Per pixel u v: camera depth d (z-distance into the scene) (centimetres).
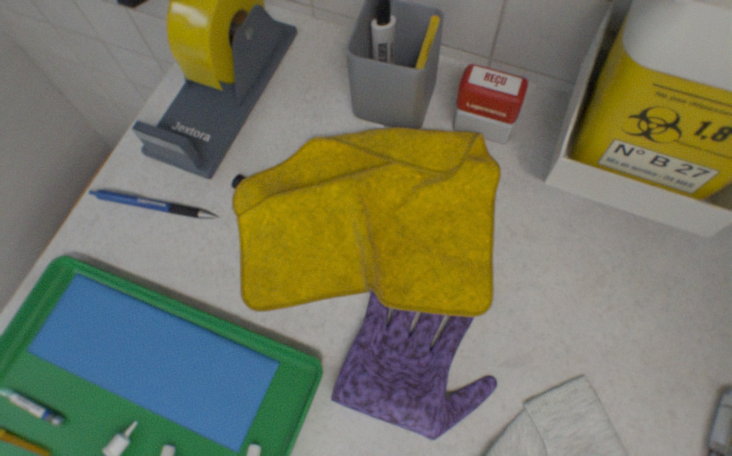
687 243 48.9
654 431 42.6
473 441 42.9
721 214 40.8
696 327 45.8
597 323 46.3
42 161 119.3
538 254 49.1
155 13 74.4
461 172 50.1
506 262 48.9
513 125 54.8
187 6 47.1
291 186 52.3
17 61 105.3
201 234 51.2
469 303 46.4
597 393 44.0
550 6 47.6
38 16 89.5
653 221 49.9
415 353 45.0
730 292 46.9
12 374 46.3
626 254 48.7
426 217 50.5
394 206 51.1
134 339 46.9
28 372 46.3
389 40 51.3
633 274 47.9
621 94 35.9
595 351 45.3
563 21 48.5
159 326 47.3
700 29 29.3
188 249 50.7
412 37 52.6
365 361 44.0
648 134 38.1
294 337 46.9
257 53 54.6
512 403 43.9
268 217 49.6
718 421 41.8
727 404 42.0
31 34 97.0
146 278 49.6
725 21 28.6
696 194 42.3
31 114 112.4
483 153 53.3
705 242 48.9
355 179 49.9
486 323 46.7
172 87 58.6
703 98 33.1
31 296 47.5
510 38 52.7
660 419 43.0
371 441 43.2
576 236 49.6
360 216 48.0
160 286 49.3
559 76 54.6
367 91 50.4
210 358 46.0
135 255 50.6
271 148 54.8
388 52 52.7
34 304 48.2
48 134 118.3
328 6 59.2
